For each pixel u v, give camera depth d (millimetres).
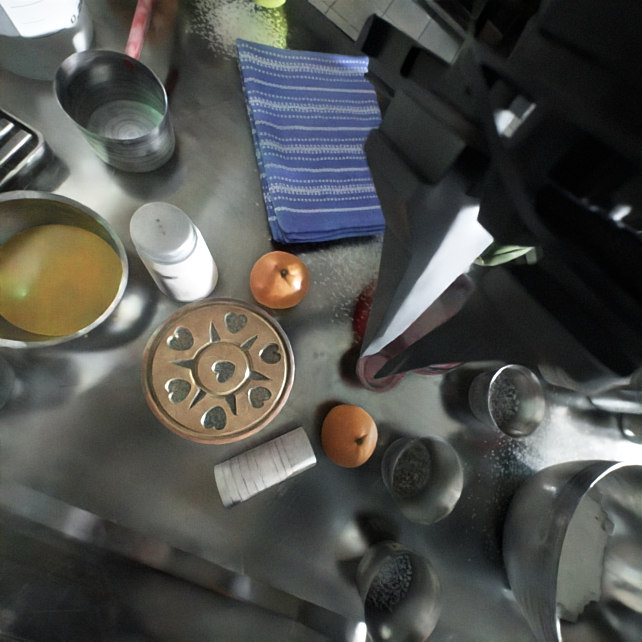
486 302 64
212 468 281
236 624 238
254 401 222
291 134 332
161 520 264
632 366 55
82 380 259
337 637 283
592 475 296
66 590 193
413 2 1617
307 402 314
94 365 263
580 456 416
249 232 317
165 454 271
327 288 336
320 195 333
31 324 239
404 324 128
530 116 53
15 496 233
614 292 59
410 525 331
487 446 373
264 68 329
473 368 381
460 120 69
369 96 368
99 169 282
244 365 221
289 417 307
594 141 60
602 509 391
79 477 251
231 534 279
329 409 320
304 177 330
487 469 369
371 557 297
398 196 77
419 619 291
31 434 245
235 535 280
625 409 399
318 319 328
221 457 284
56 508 241
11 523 218
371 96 369
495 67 55
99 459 256
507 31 1427
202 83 321
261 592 276
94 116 284
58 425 251
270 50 333
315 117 343
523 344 59
